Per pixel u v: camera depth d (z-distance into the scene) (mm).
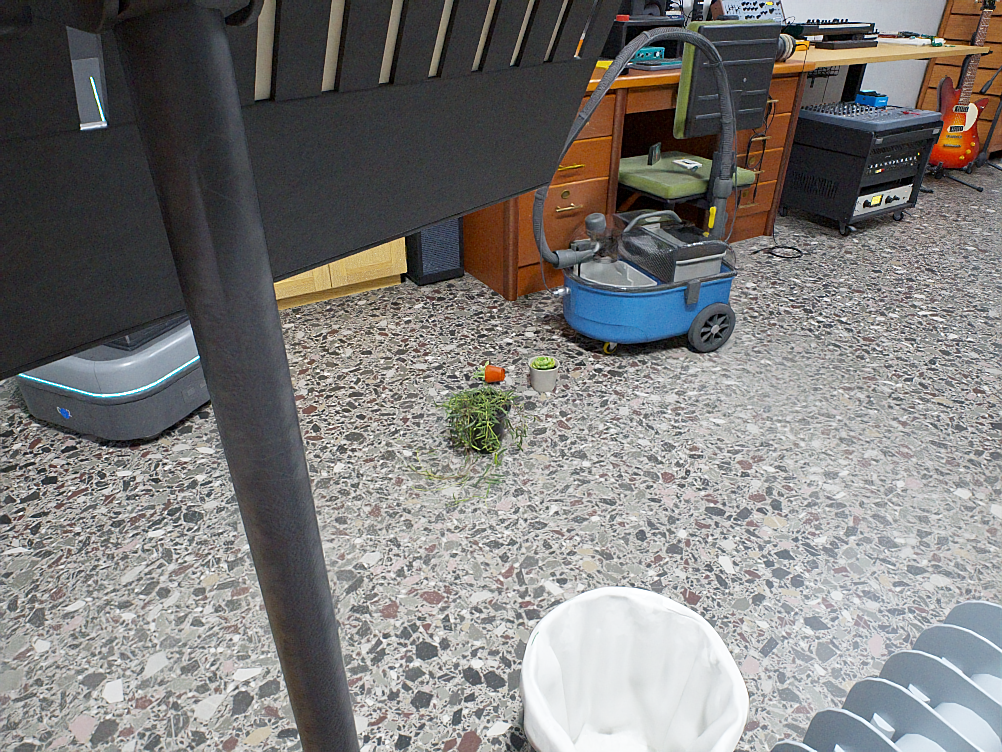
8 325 179
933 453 1697
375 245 283
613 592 925
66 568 1354
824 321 2352
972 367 2076
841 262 2847
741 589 1315
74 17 110
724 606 1279
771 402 1899
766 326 2316
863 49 3276
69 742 1046
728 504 1528
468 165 297
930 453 1696
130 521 1472
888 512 1507
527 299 2503
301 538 175
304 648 194
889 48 3331
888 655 1187
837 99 4192
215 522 1470
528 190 356
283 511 168
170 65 114
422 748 1040
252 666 1163
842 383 1990
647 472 1626
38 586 1314
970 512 1508
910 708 460
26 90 146
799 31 3283
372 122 234
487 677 1146
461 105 265
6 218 161
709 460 1668
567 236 2507
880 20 4076
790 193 3276
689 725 907
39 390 1681
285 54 190
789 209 3505
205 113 120
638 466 1646
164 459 1662
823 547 1413
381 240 285
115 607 1271
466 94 263
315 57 198
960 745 434
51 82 149
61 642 1203
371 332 2264
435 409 1860
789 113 2852
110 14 105
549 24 275
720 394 1934
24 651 1187
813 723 481
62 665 1163
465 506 1518
